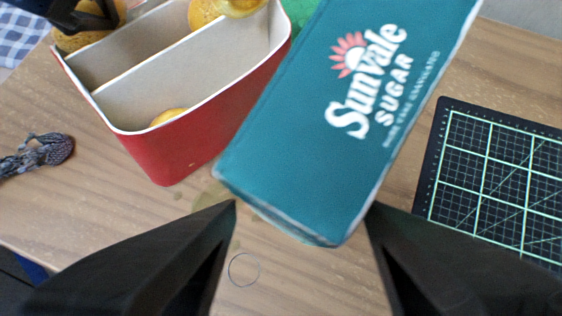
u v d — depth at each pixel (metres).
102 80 0.411
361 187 0.100
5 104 0.512
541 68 0.538
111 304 0.070
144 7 0.442
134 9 0.436
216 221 0.121
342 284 0.416
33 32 0.745
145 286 0.076
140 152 0.378
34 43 0.732
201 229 0.108
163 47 0.434
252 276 0.420
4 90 0.521
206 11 0.402
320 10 0.111
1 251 0.985
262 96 0.106
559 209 0.449
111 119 0.386
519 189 0.459
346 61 0.106
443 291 0.081
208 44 0.401
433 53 0.108
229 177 0.100
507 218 0.444
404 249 0.103
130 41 0.399
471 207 0.450
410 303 0.110
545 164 0.473
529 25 0.592
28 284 0.957
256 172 0.101
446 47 0.109
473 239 0.097
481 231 0.438
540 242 0.433
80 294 0.072
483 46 0.555
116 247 0.094
